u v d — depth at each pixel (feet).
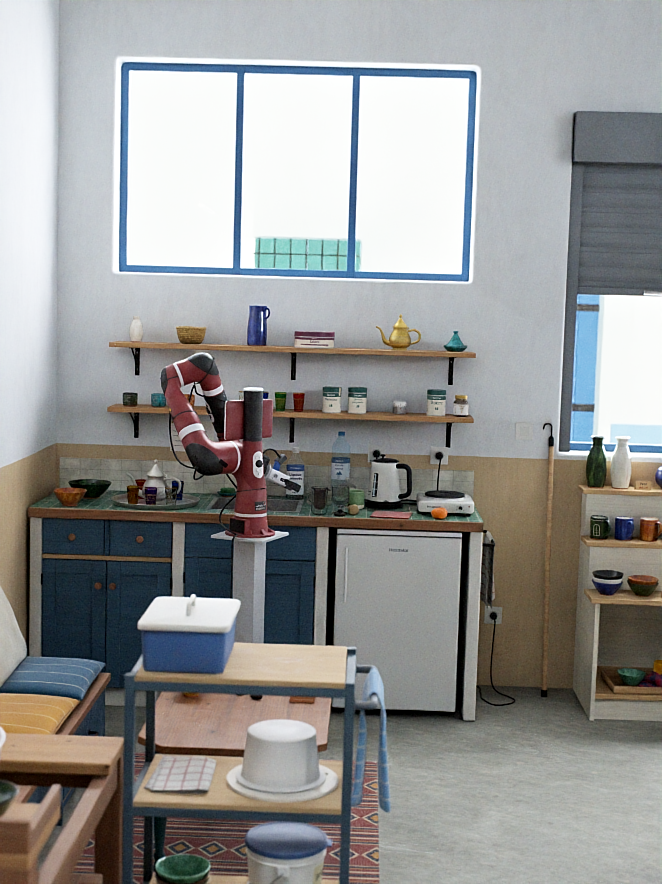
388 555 19.005
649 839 15.150
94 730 16.731
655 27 20.019
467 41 20.121
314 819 11.072
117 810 11.865
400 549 18.991
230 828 15.087
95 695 16.423
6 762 11.340
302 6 20.140
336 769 11.996
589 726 19.196
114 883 11.936
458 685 20.266
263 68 20.672
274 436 20.826
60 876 9.629
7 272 17.815
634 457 20.702
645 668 20.937
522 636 21.037
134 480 19.737
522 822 15.542
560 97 20.166
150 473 19.628
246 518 17.849
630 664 20.998
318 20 20.154
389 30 20.138
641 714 19.536
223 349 20.052
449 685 19.174
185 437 17.718
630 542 19.870
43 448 20.133
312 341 20.016
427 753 17.839
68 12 20.251
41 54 19.261
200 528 19.098
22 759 11.364
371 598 19.076
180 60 20.445
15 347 18.342
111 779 11.543
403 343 20.115
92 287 20.670
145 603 19.252
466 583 19.369
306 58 20.220
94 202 20.534
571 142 20.240
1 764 11.341
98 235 20.585
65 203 20.549
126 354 20.762
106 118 20.398
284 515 19.016
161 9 20.206
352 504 19.731
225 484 20.893
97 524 19.130
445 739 18.436
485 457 20.762
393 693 19.210
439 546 18.970
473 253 20.458
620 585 19.445
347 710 10.968
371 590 19.064
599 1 20.004
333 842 14.780
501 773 17.156
